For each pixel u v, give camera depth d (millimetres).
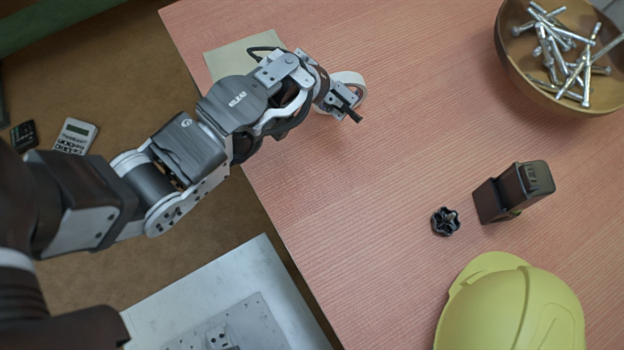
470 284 571
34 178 248
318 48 784
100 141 1505
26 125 1509
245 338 820
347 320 604
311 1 829
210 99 417
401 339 595
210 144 408
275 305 855
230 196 1437
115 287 1311
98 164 334
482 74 773
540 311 453
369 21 813
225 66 760
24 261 197
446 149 711
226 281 871
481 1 846
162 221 414
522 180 544
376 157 702
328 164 696
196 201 437
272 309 852
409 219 663
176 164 407
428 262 638
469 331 487
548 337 435
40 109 1554
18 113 1547
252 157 697
